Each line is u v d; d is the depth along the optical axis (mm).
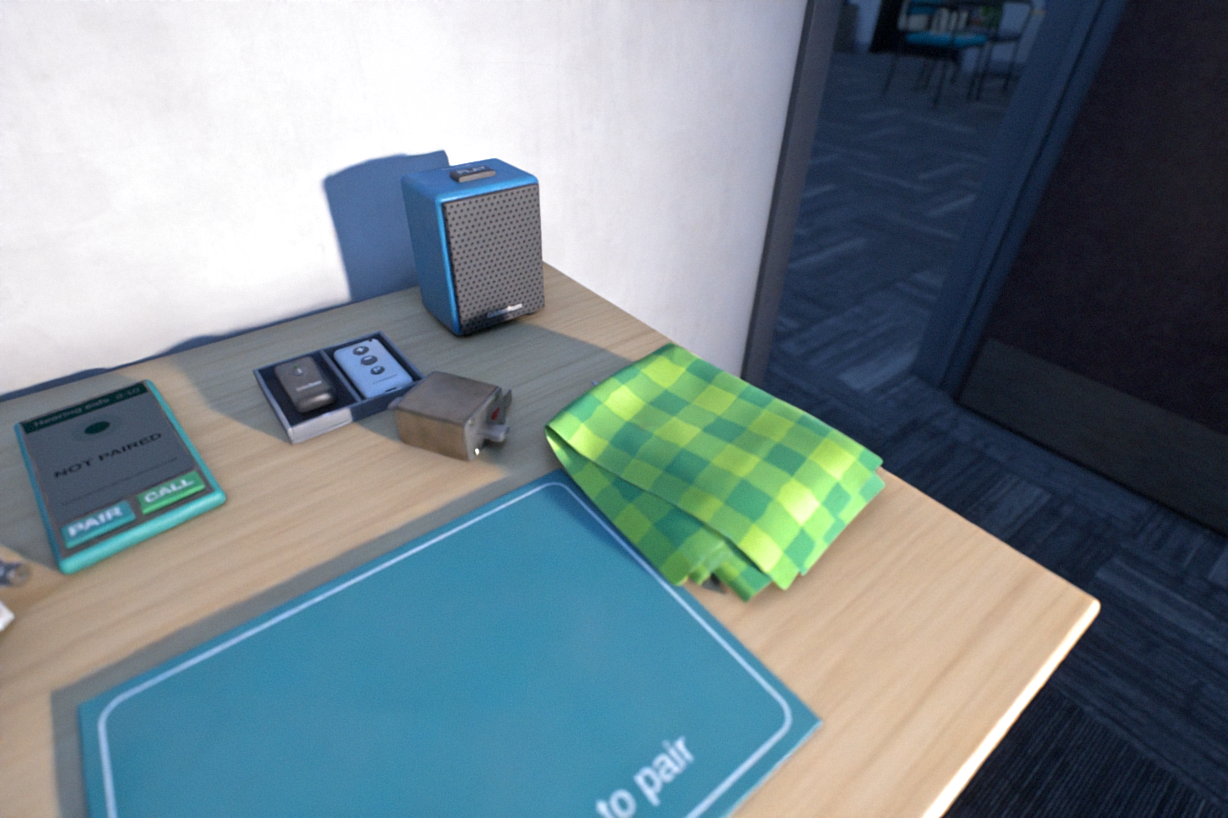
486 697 257
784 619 292
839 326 2043
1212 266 1185
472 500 350
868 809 229
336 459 376
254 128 437
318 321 510
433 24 474
